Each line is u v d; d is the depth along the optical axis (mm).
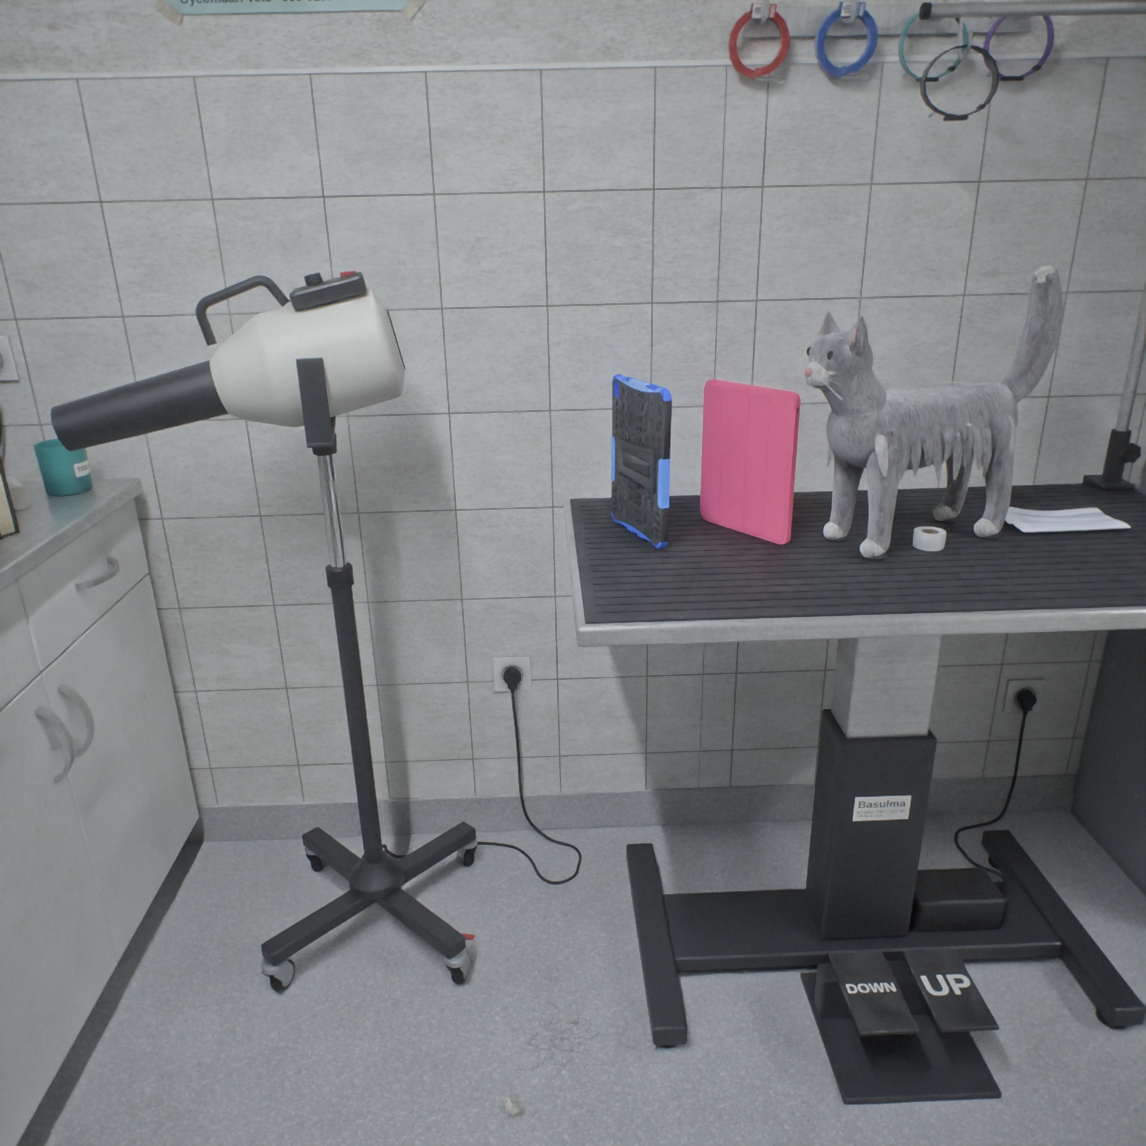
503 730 2077
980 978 1729
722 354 1780
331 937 1864
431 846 1946
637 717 2075
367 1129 1470
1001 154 1662
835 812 1639
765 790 2152
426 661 2007
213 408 1425
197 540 1888
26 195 1639
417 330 1746
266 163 1631
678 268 1718
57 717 1450
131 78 1576
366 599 1948
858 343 1293
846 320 1763
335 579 1579
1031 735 2124
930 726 2107
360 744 1709
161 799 1886
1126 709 1964
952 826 2153
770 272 1726
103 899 1631
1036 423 1849
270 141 1619
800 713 2084
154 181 1637
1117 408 1843
